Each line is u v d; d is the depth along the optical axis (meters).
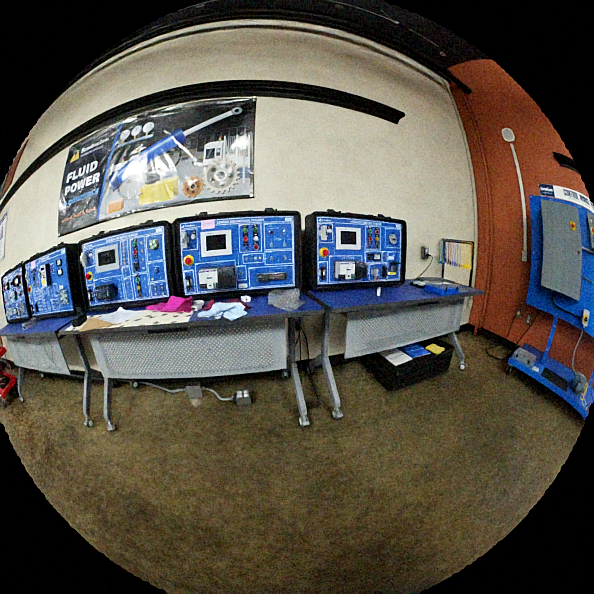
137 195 1.185
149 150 1.098
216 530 0.524
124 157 1.048
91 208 1.077
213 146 1.227
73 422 0.843
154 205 1.250
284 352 1.214
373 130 1.446
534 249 1.069
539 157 0.682
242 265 1.249
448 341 2.178
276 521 0.614
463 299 1.513
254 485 0.815
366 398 1.464
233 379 1.739
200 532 0.491
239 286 1.277
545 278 0.898
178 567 0.239
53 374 1.233
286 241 1.273
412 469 0.808
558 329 0.966
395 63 1.187
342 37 0.977
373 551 0.397
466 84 1.055
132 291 1.112
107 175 1.047
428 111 1.467
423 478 0.728
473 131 1.462
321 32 0.920
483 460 0.662
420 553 0.294
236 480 0.835
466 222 1.957
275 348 1.194
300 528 0.576
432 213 1.802
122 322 0.882
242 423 1.260
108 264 1.017
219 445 1.060
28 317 0.767
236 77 1.052
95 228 1.141
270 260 1.281
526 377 1.161
